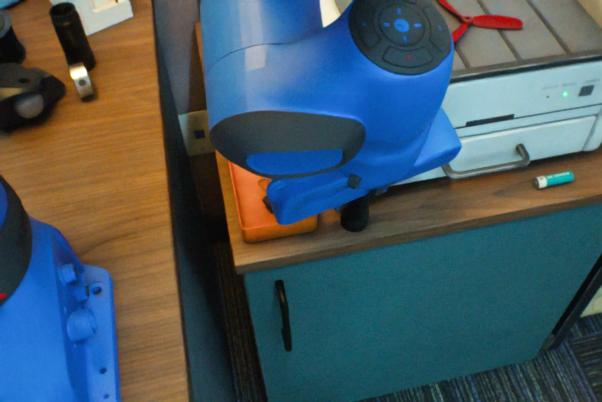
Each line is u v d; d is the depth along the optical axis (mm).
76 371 454
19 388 412
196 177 1297
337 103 405
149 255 564
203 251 1136
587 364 1264
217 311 1222
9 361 411
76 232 582
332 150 429
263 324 842
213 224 1413
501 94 663
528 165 785
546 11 713
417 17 392
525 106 687
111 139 659
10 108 648
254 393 1240
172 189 762
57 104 696
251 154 421
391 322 926
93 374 483
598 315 1334
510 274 892
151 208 599
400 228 727
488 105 673
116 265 558
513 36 684
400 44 382
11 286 415
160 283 546
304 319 857
